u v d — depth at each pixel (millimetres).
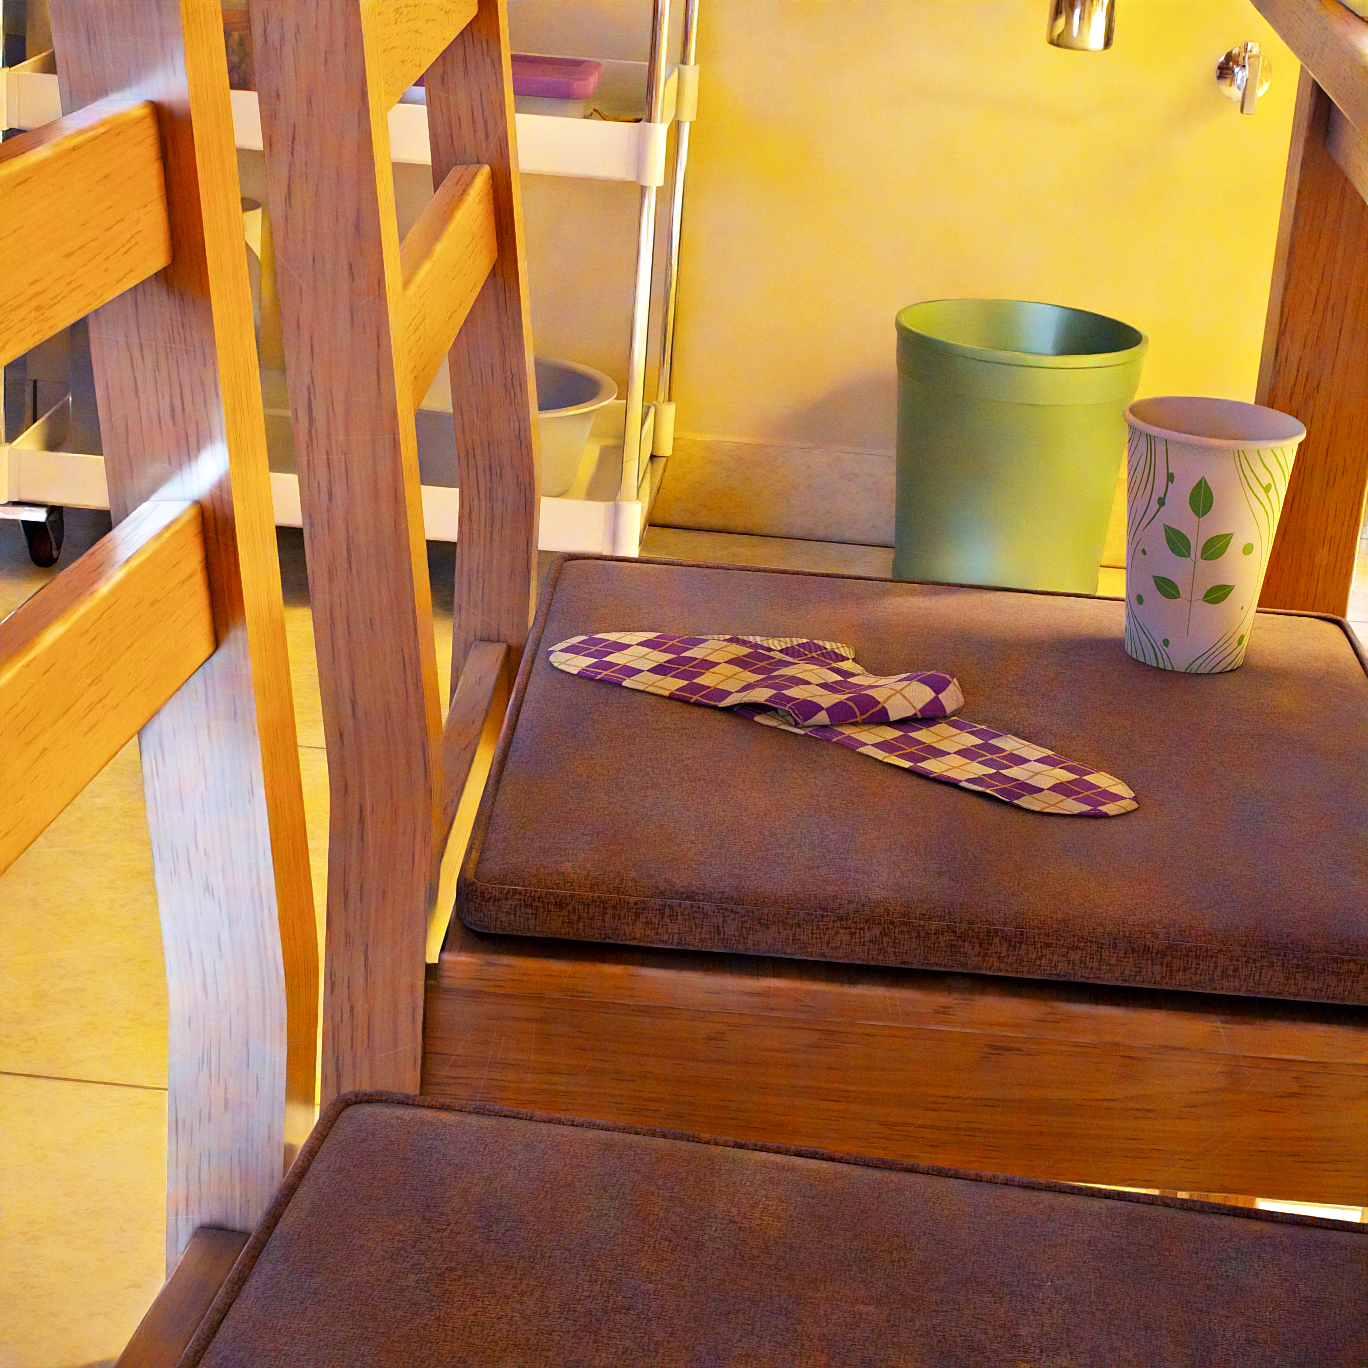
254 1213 918
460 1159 885
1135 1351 811
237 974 893
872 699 1246
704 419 3050
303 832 911
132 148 793
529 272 3015
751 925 1079
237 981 894
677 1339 798
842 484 3056
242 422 855
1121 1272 852
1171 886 1120
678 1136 916
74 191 750
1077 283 2976
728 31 2923
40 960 2026
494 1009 1098
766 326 3014
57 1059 1893
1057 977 1083
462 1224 848
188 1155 915
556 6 2928
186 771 874
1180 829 1179
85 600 759
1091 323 2923
